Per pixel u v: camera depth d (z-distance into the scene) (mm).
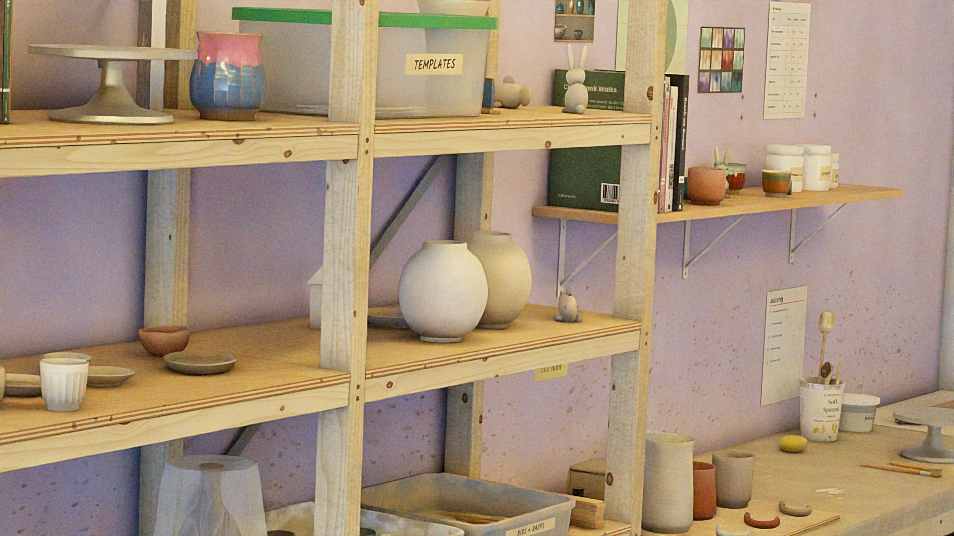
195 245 3940
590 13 4893
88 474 3778
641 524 4613
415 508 4370
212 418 3338
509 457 4809
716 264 5461
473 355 3868
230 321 4035
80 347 3734
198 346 3787
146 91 3570
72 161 3054
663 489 4576
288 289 4158
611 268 5070
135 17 3764
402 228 4423
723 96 5409
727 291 5519
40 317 3654
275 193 4101
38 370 3486
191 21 3763
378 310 4164
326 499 3640
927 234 6454
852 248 6063
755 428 5709
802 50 5713
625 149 4309
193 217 3928
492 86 4012
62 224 3673
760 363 5697
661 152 4729
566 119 4033
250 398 3401
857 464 5440
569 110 4171
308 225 4187
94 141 3081
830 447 5640
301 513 4090
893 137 6206
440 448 4599
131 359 3626
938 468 5431
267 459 4156
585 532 4272
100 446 3152
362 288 3599
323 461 3639
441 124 3728
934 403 6354
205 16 3903
